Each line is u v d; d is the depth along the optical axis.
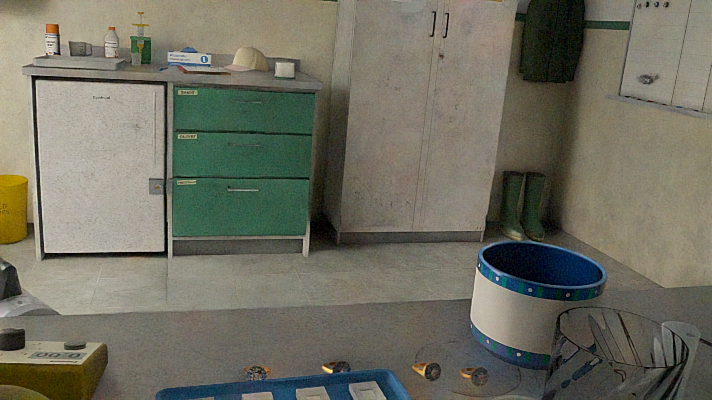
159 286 2.668
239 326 0.519
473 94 3.350
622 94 3.460
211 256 3.060
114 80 2.734
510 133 3.952
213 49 3.307
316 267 3.041
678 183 3.078
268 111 2.886
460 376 0.471
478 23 3.242
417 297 2.795
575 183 3.903
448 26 3.201
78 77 2.734
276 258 3.111
